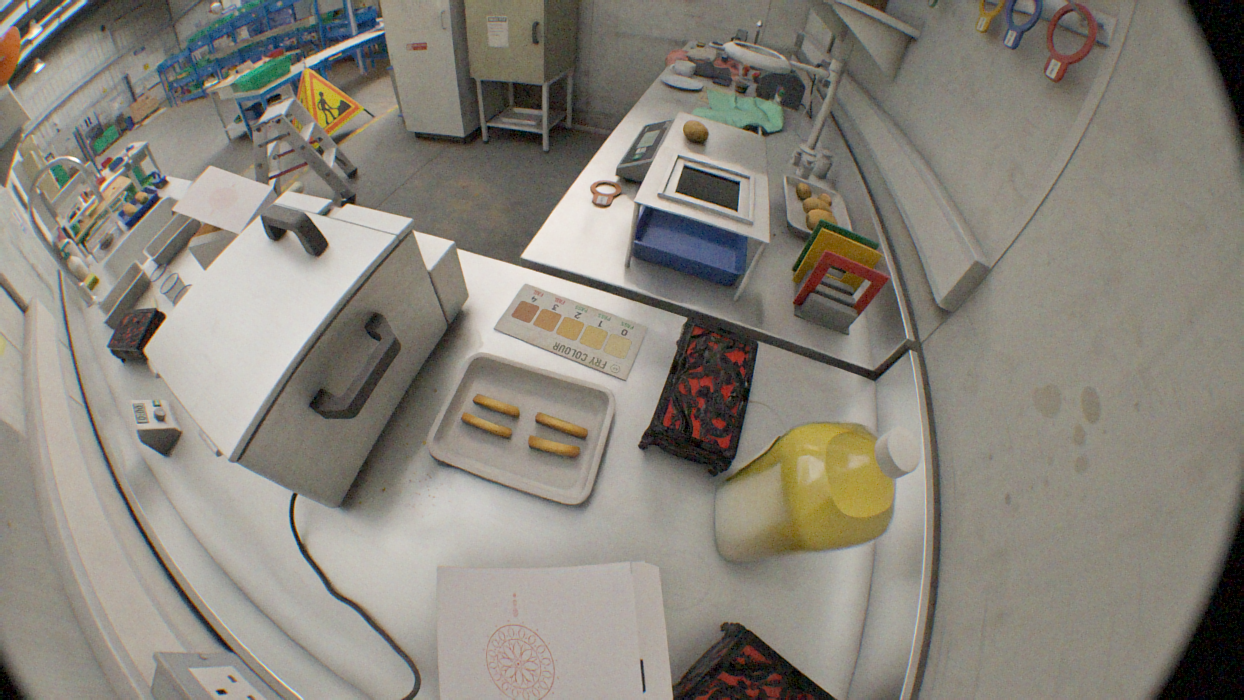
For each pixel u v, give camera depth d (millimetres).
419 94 2324
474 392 497
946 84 423
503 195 2255
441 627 246
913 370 439
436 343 523
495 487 426
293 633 272
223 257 346
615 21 2091
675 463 457
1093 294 148
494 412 482
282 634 260
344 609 309
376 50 5151
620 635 190
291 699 168
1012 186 281
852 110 836
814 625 323
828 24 990
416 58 2086
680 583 367
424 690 267
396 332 421
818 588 352
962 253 362
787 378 539
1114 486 81
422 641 304
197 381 245
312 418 310
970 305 363
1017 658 95
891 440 207
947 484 318
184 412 412
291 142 1660
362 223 382
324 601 309
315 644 272
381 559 355
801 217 798
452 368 519
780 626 327
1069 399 165
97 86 4080
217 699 76
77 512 101
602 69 2409
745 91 1329
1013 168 276
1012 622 127
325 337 308
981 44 295
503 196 2248
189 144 3372
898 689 192
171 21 5968
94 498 142
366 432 405
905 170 541
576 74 2497
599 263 658
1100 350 133
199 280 321
